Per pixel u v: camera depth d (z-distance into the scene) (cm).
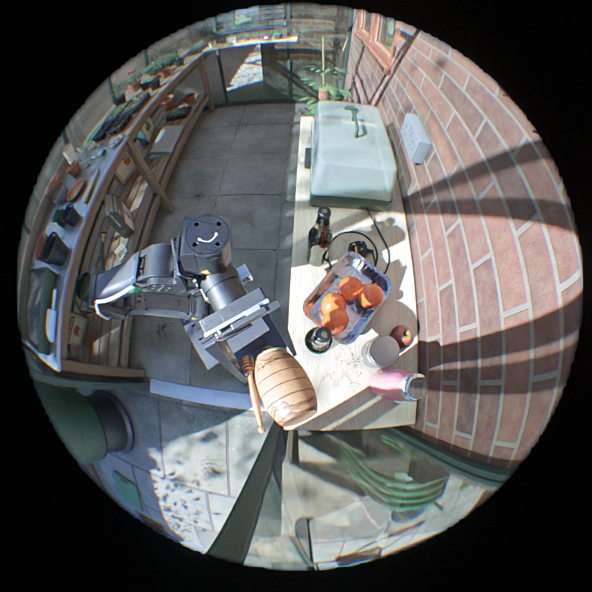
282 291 150.6
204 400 130.5
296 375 35.5
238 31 113.1
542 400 17.4
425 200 63.4
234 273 36.8
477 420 33.7
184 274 32.4
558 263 18.4
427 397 56.3
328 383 62.5
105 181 87.9
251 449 123.0
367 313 66.2
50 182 72.2
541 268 22.8
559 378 14.4
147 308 51.9
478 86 25.1
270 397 33.8
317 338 43.0
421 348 64.3
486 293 37.9
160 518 94.7
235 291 35.5
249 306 34.3
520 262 28.1
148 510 96.0
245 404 130.7
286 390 33.5
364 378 62.9
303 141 87.1
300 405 32.6
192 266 31.4
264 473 36.1
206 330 33.4
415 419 60.3
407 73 56.9
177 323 143.7
